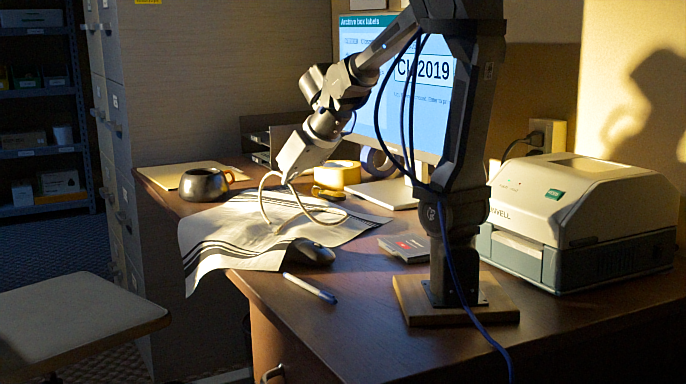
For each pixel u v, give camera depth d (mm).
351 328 900
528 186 1048
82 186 4329
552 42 1357
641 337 972
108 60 2178
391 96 1514
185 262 1382
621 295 989
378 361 812
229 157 2064
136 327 1589
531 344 857
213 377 2165
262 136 2003
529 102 1439
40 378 2260
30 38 4251
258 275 1096
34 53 4279
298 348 887
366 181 1721
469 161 894
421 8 873
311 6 2176
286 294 1017
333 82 1082
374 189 1588
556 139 1344
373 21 1537
